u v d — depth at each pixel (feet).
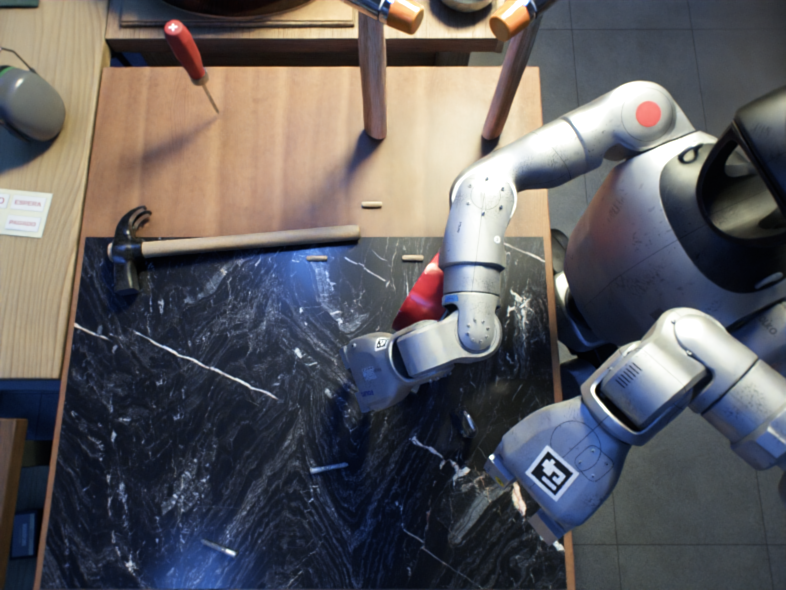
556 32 6.288
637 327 2.192
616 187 2.019
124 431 2.572
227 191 2.850
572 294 2.730
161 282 2.735
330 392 2.611
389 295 2.718
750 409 1.293
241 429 2.573
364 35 2.178
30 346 2.668
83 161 2.890
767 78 6.147
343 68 3.012
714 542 5.055
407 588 2.417
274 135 2.922
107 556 2.450
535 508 2.491
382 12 1.977
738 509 5.119
